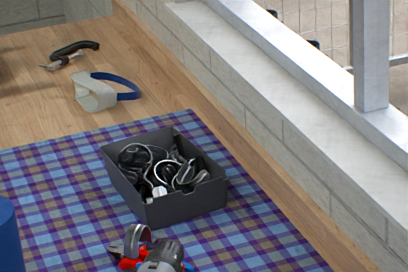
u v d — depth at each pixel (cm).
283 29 218.6
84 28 299.3
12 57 282.6
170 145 216.8
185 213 196.9
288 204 197.8
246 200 203.3
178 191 193.5
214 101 232.5
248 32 223.4
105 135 234.2
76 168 220.8
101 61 275.2
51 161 224.6
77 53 276.1
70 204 206.9
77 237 195.4
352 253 173.3
